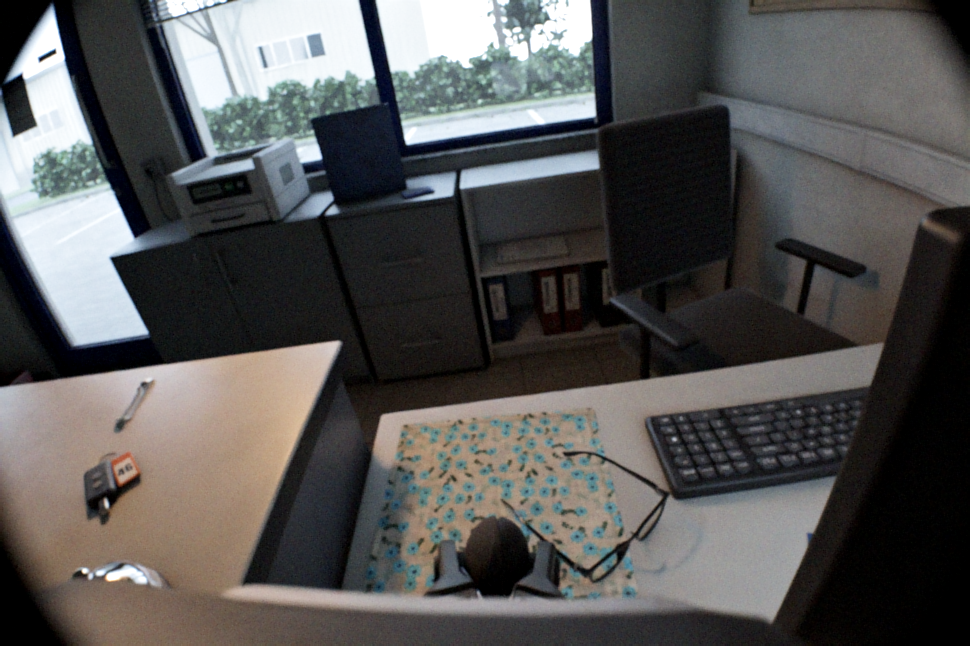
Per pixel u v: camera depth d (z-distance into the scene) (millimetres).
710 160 1254
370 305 1862
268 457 447
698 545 483
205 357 1957
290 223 1680
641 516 525
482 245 2174
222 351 1944
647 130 1156
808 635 191
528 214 2112
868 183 1107
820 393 644
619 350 2066
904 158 921
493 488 588
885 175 989
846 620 187
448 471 623
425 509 575
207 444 475
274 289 1810
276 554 406
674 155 1207
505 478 600
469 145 2055
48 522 394
